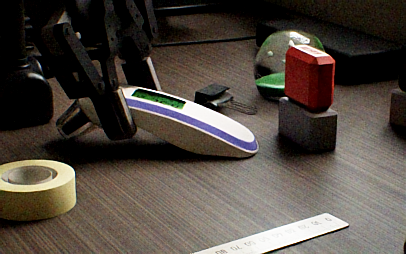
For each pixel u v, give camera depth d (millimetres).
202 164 636
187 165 632
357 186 608
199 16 1141
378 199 588
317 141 666
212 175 616
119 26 637
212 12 1170
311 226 540
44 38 570
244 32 1060
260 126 723
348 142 695
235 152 648
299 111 671
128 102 641
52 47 574
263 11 1190
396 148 686
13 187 530
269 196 585
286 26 956
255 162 644
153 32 681
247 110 748
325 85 658
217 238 521
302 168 637
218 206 566
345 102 799
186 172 619
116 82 618
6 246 498
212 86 771
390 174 633
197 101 760
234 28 1079
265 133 707
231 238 522
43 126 700
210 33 1047
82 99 650
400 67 722
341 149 679
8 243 502
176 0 1176
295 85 673
